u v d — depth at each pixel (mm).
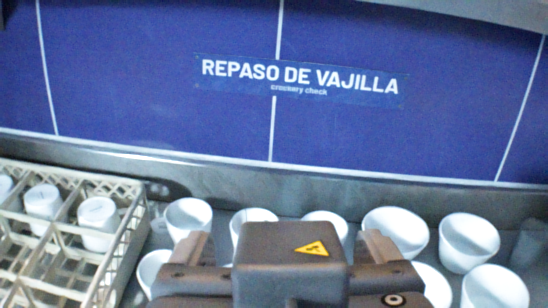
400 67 664
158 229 668
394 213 736
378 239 186
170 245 683
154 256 587
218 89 691
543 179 764
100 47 663
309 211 778
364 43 647
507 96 679
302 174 742
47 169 667
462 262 652
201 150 757
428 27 629
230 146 750
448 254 667
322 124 721
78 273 568
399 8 617
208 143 749
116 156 737
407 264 147
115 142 757
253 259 107
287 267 104
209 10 629
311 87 684
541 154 735
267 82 682
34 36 653
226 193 765
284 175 740
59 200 637
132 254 612
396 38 641
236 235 643
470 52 644
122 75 688
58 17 635
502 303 601
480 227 721
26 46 662
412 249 707
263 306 104
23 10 627
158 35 651
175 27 644
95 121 736
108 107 720
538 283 657
